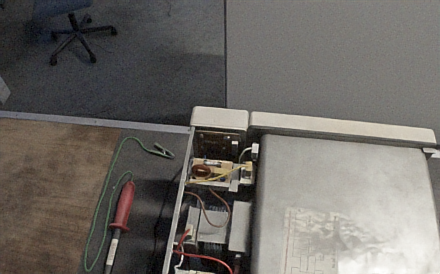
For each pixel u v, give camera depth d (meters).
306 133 0.608
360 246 0.503
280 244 0.509
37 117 1.036
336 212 0.535
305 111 1.018
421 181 0.561
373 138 0.601
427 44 0.763
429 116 0.961
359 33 0.772
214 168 0.602
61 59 2.520
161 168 0.928
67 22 2.783
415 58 0.802
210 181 0.599
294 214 0.535
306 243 0.509
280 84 0.941
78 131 1.007
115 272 0.774
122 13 2.817
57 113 2.222
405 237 0.507
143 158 0.947
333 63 0.857
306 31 0.790
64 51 2.571
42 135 1.002
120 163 0.939
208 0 2.885
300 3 0.732
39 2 2.184
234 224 0.561
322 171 0.577
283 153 0.598
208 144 0.655
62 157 0.957
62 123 1.025
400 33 0.752
